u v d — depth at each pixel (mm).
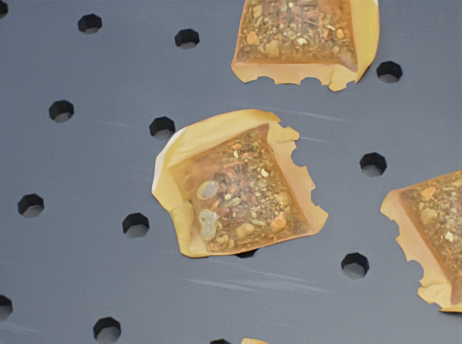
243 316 502
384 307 501
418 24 569
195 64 562
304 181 530
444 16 570
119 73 562
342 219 521
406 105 547
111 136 546
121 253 518
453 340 493
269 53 559
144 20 576
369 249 514
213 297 507
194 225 522
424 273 508
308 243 517
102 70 563
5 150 544
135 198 530
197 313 503
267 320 501
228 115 544
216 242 517
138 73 561
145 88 557
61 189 534
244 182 521
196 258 515
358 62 559
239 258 515
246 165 529
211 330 500
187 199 527
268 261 513
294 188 529
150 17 576
